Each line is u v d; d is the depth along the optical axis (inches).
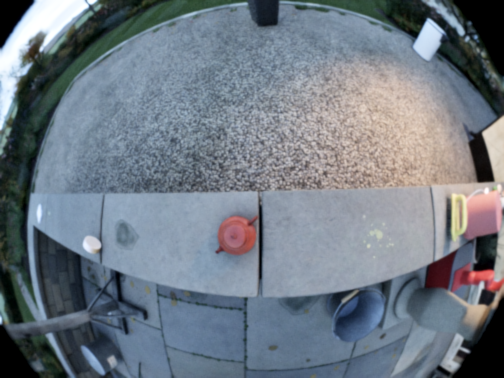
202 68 45.17
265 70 41.52
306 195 14.63
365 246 12.72
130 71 53.64
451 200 10.67
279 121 36.80
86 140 47.25
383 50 40.74
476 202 7.10
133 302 34.38
